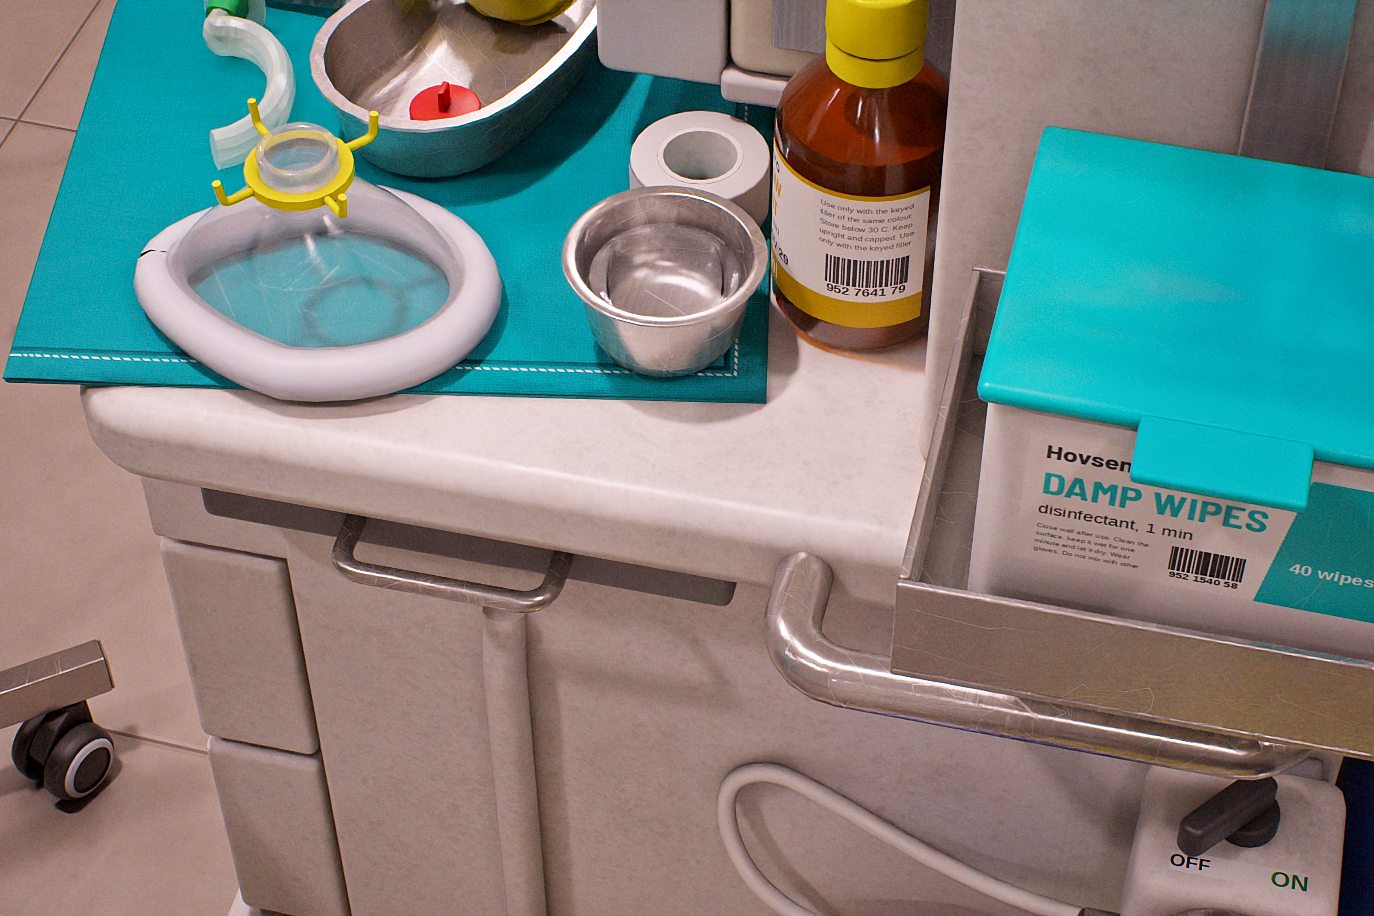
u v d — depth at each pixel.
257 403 0.936
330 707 1.134
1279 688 0.717
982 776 1.062
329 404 0.936
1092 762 1.039
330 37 1.013
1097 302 0.697
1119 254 0.709
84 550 2.008
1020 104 0.791
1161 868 0.956
